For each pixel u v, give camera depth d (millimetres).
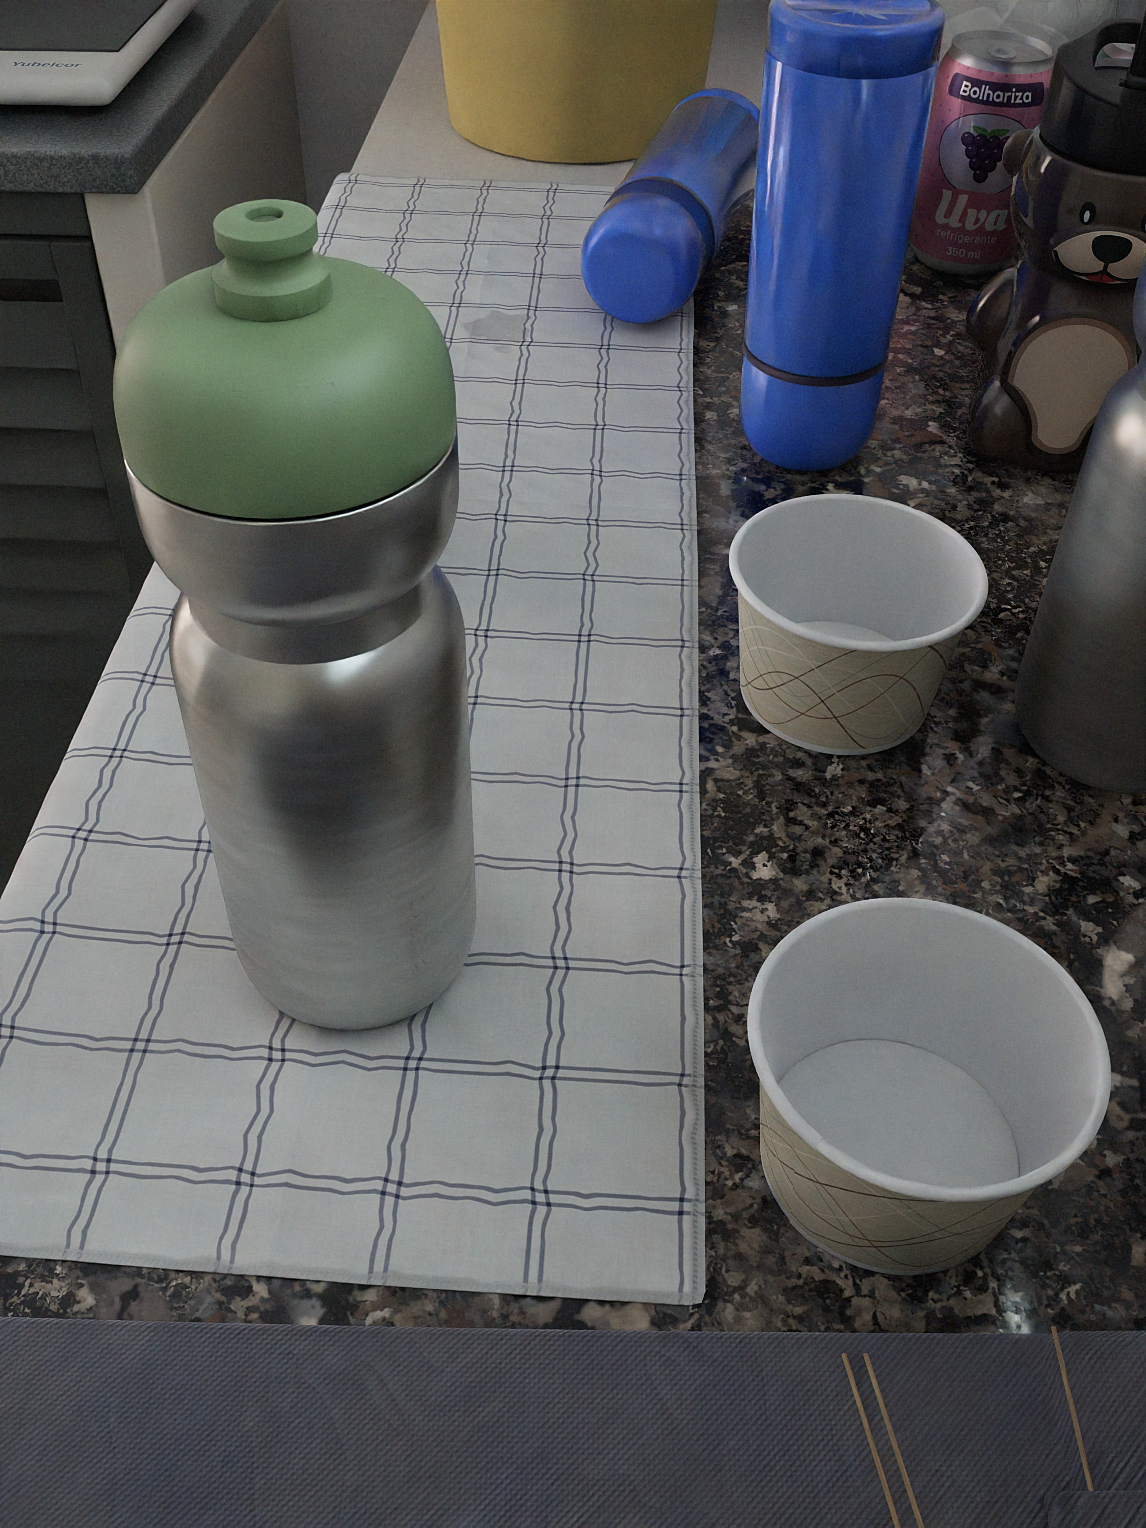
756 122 826
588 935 452
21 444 1159
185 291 294
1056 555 474
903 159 547
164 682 535
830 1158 330
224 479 281
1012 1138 394
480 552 602
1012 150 598
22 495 1196
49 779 1430
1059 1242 378
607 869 472
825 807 496
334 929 377
